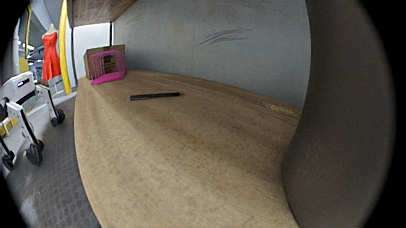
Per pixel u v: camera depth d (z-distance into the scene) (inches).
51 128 12.83
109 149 4.34
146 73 23.28
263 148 5.20
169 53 23.27
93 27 32.77
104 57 21.55
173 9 17.56
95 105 8.28
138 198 2.77
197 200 3.00
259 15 10.60
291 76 11.87
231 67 17.02
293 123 7.70
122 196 2.67
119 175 3.34
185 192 3.24
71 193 5.57
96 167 3.31
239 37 14.07
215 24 15.07
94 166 3.31
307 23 6.78
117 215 2.03
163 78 18.18
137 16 24.32
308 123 2.38
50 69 26.66
